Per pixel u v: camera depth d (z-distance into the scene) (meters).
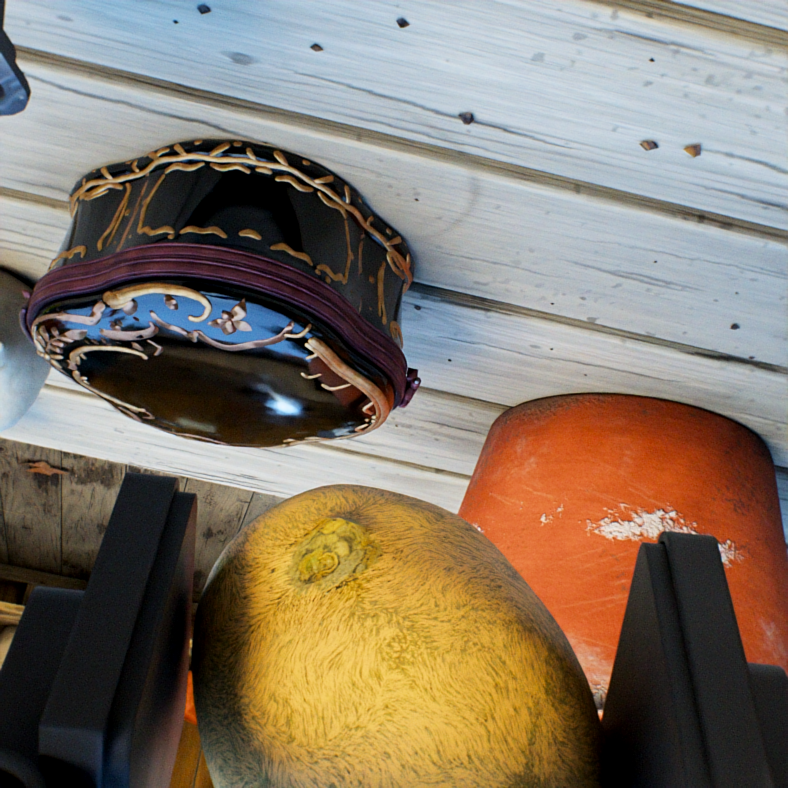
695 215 0.405
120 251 0.396
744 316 0.446
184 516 0.154
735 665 0.141
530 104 0.365
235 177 0.397
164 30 0.361
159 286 0.384
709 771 0.130
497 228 0.422
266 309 0.385
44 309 0.413
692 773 0.130
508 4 0.332
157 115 0.396
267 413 0.431
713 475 0.497
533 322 0.473
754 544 0.494
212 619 0.158
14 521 3.849
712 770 0.129
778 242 0.407
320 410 0.425
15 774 0.125
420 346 0.501
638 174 0.386
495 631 0.147
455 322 0.481
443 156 0.397
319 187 0.404
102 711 0.127
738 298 0.437
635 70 0.346
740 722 0.134
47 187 0.441
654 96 0.354
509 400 0.530
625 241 0.417
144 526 0.150
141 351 0.407
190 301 0.384
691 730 0.135
